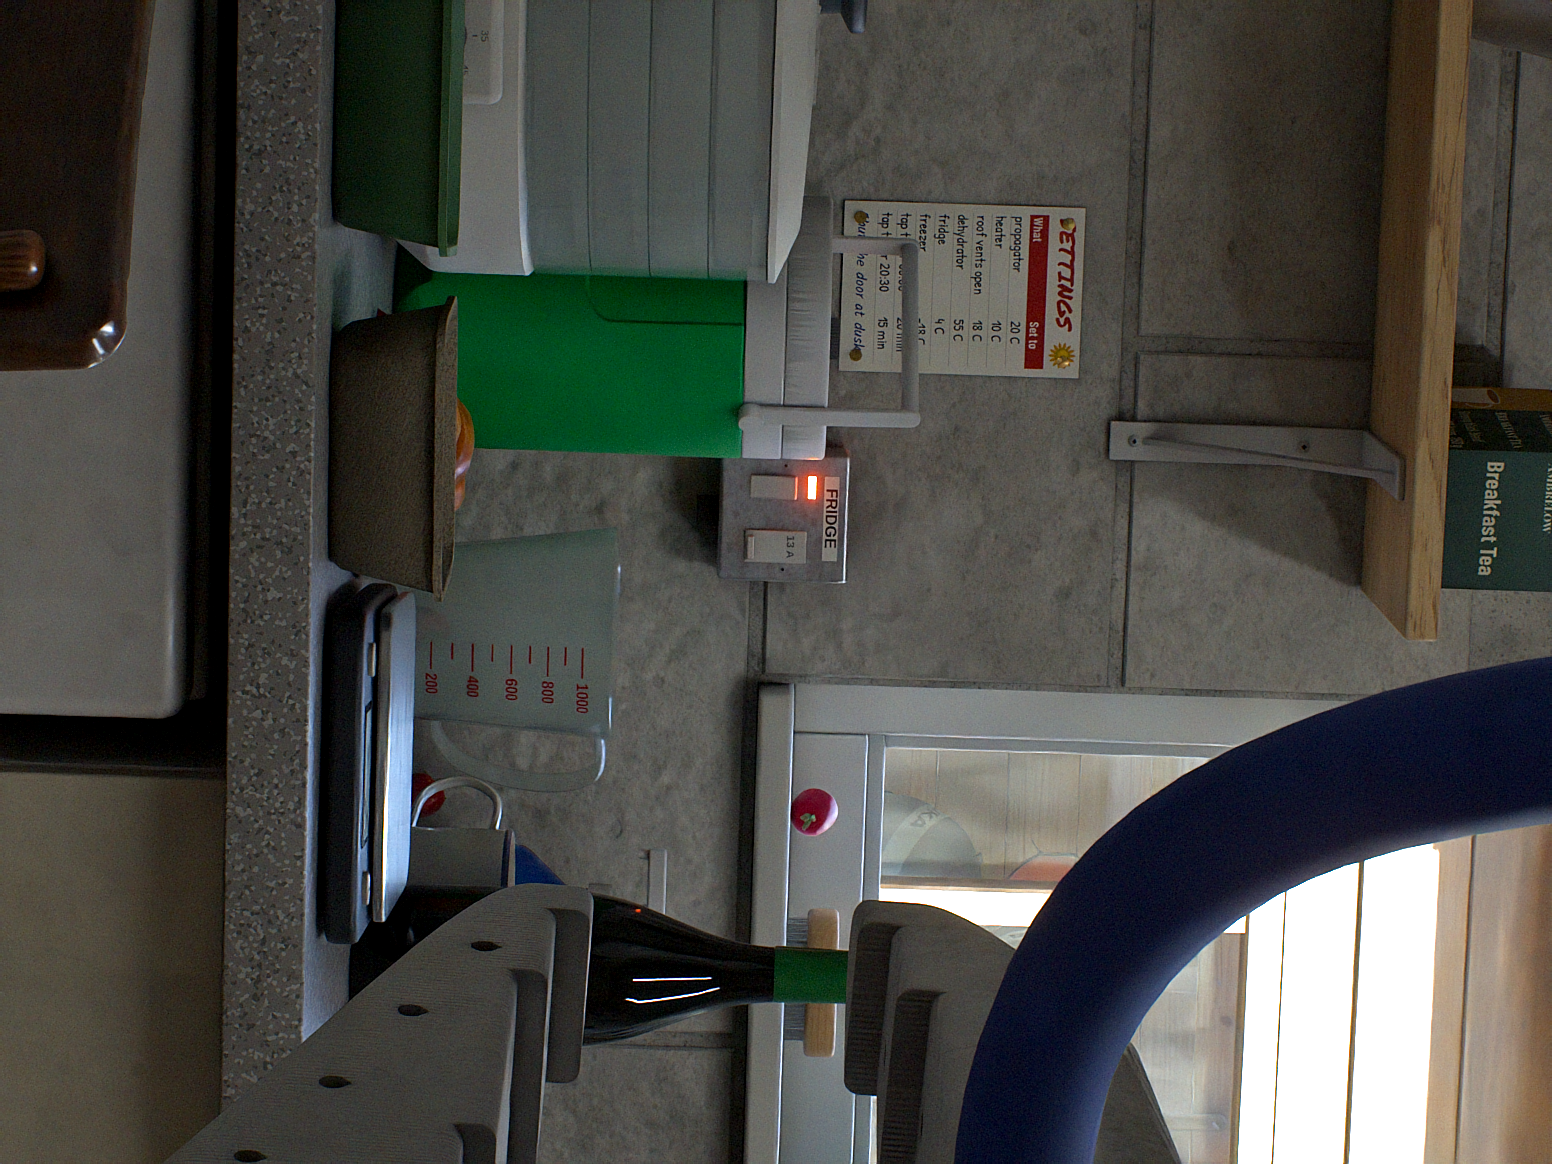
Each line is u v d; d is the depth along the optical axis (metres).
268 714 2.186
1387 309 2.725
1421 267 2.589
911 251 2.705
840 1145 2.971
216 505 2.285
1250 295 2.783
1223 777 0.112
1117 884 0.115
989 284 2.779
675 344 2.587
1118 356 2.788
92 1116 2.255
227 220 2.292
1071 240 2.775
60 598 2.201
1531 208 2.776
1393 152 2.721
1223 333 2.786
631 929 2.464
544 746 2.821
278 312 2.159
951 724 2.931
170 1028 2.249
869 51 2.761
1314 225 2.777
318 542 2.206
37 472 2.192
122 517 2.196
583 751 2.822
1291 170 2.772
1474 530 2.633
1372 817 0.108
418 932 2.453
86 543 2.197
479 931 0.260
